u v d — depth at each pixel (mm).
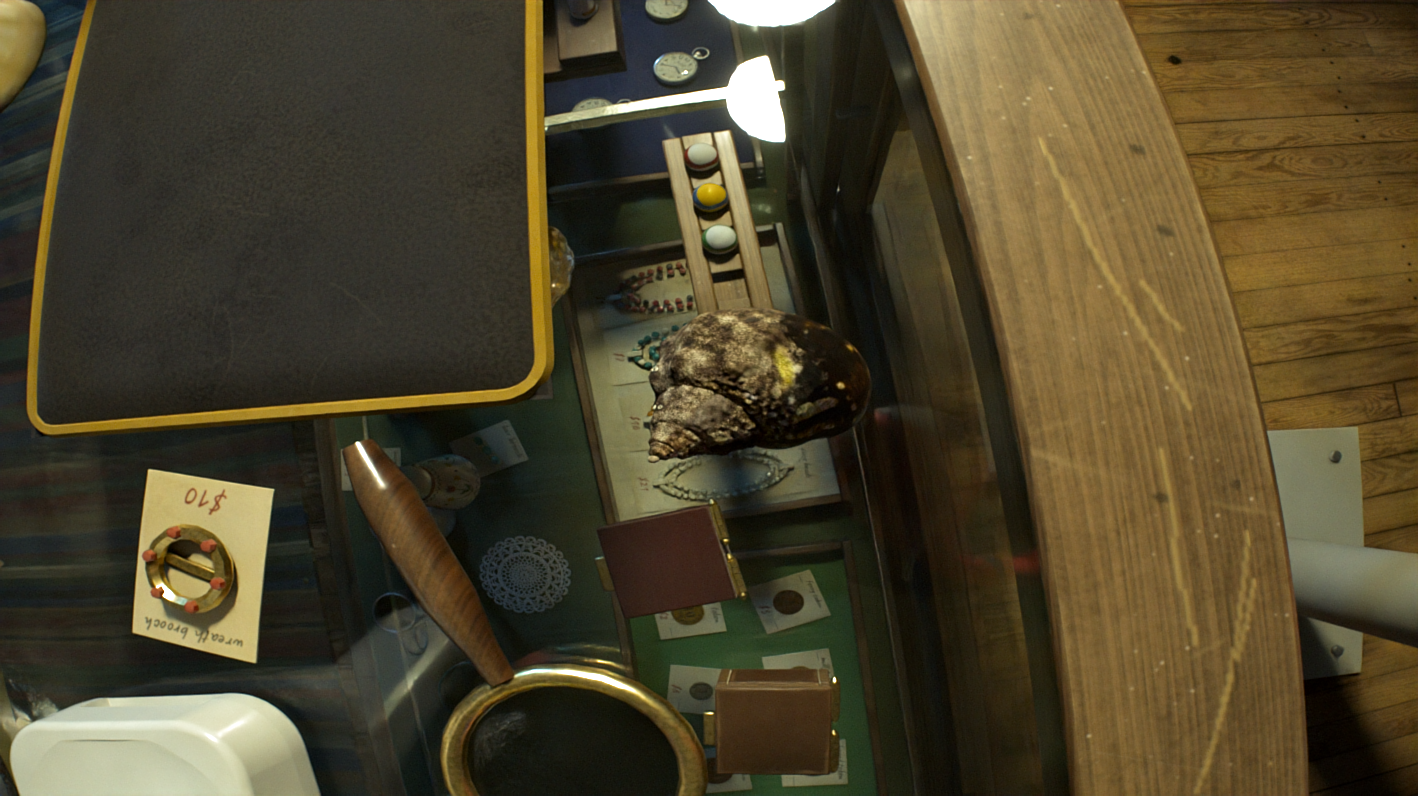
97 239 236
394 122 230
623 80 805
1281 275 1098
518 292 222
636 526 440
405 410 223
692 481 746
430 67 232
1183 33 1159
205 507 233
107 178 239
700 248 489
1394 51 1122
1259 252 1105
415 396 223
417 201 226
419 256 223
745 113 788
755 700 423
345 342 223
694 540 437
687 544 437
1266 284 1099
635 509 748
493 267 222
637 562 438
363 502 213
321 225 228
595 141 798
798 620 721
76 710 209
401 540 211
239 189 232
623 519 748
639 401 759
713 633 728
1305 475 1047
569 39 499
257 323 226
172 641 228
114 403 230
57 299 236
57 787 194
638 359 757
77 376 231
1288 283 1096
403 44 234
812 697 420
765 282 483
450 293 221
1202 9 1161
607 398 764
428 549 212
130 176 238
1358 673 1011
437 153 227
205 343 227
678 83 791
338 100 233
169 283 231
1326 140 1116
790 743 418
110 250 235
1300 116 1124
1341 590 721
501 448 774
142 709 206
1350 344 1075
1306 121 1122
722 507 742
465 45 232
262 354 225
